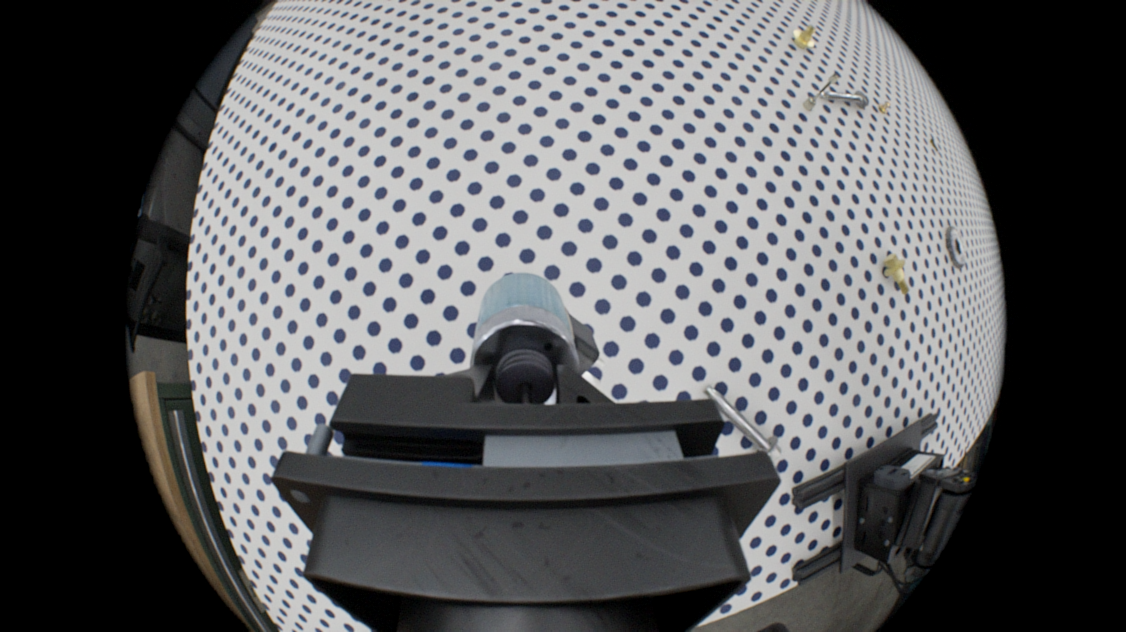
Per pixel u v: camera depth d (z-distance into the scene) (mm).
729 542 63
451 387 89
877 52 419
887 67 416
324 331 328
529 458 77
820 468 336
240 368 319
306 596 295
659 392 337
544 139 356
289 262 333
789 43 394
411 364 329
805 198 365
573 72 367
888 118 394
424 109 355
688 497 70
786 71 386
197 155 781
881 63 415
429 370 330
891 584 1119
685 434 85
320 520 61
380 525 62
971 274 379
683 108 368
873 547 266
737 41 386
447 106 356
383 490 65
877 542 261
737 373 342
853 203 369
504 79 363
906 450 313
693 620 77
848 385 346
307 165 344
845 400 344
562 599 54
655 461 77
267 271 331
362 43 364
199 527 285
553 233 347
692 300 347
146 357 1066
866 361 350
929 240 375
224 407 313
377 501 66
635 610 61
